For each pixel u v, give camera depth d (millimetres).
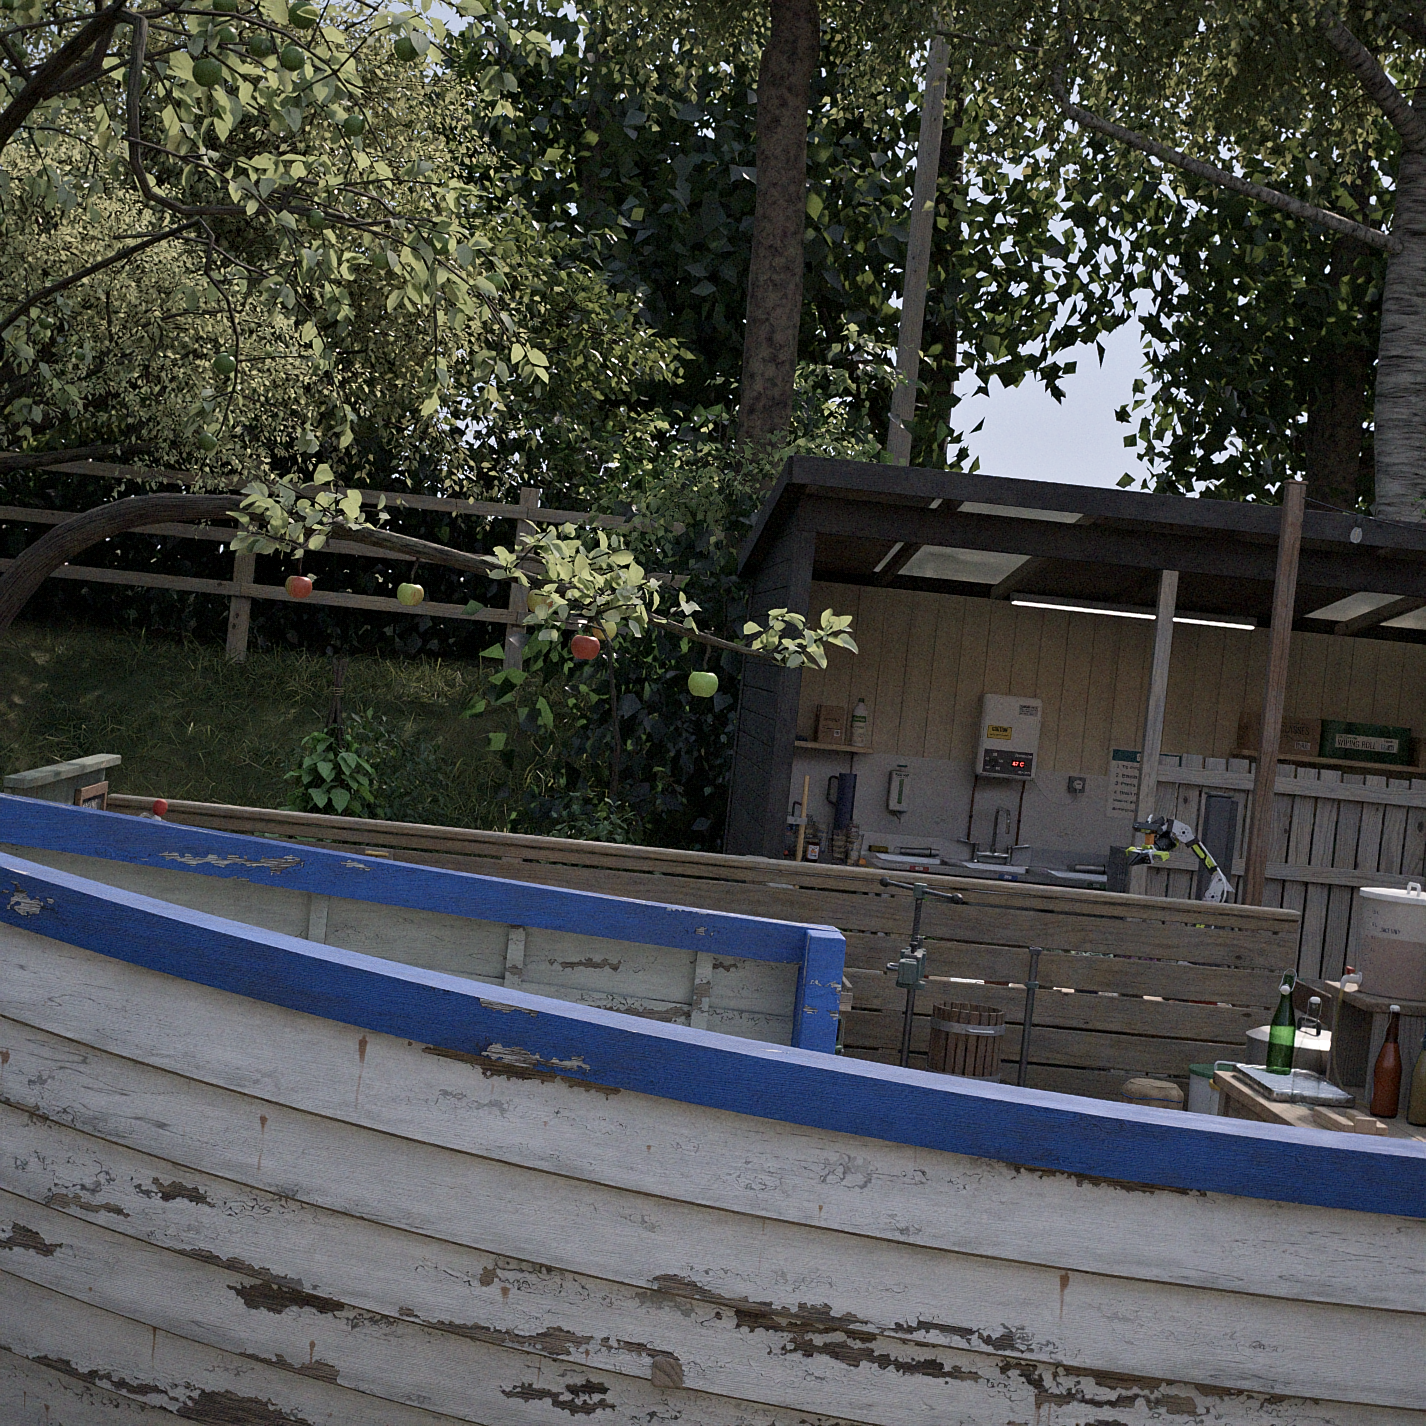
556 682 17630
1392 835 11411
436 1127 2829
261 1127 2905
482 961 4136
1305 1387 2727
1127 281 27524
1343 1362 2729
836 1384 2781
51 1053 3010
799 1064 2737
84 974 2987
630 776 16064
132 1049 2947
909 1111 2719
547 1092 2810
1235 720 13784
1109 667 13743
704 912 4193
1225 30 17566
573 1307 2826
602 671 15388
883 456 19999
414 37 6386
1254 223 29010
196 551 19846
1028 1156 2712
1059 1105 2728
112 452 14983
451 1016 2808
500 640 20254
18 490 19286
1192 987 8498
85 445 19119
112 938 2945
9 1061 3033
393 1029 2829
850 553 13190
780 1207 2754
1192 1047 8503
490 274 6521
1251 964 8506
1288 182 28501
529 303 19784
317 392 17003
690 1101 2756
